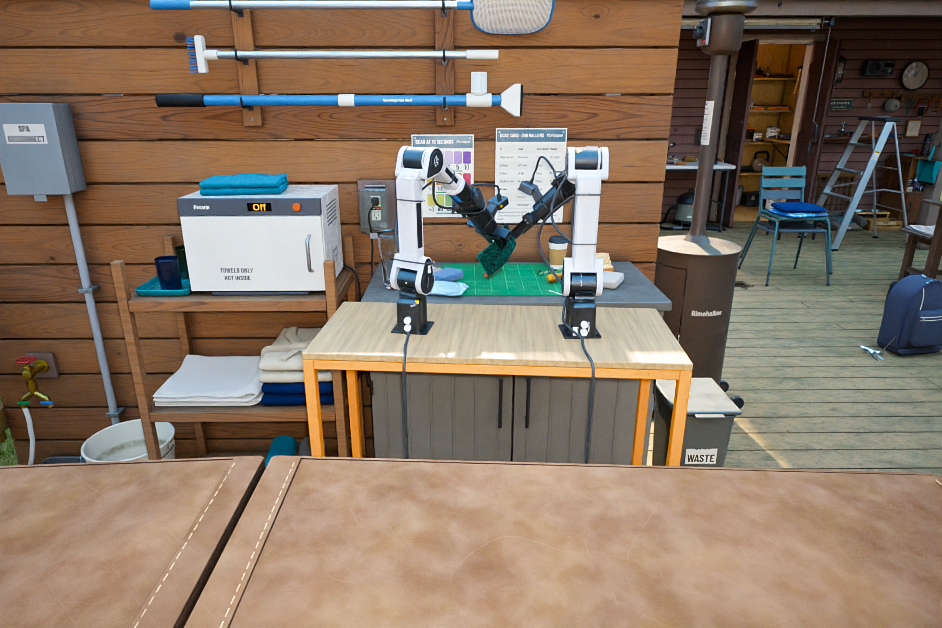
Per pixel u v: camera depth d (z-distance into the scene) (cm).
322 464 91.0
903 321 362.2
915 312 359.4
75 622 63.6
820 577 72.6
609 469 92.5
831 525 81.8
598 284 146.5
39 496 84.9
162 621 63.3
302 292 193.3
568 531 78.8
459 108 207.7
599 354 139.8
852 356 369.6
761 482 90.8
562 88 205.9
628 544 76.9
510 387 191.5
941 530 81.7
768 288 499.0
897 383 335.1
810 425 292.9
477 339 148.4
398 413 194.1
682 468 93.5
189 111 207.1
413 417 194.6
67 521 79.5
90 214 218.2
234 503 81.5
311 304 189.3
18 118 197.4
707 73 705.9
